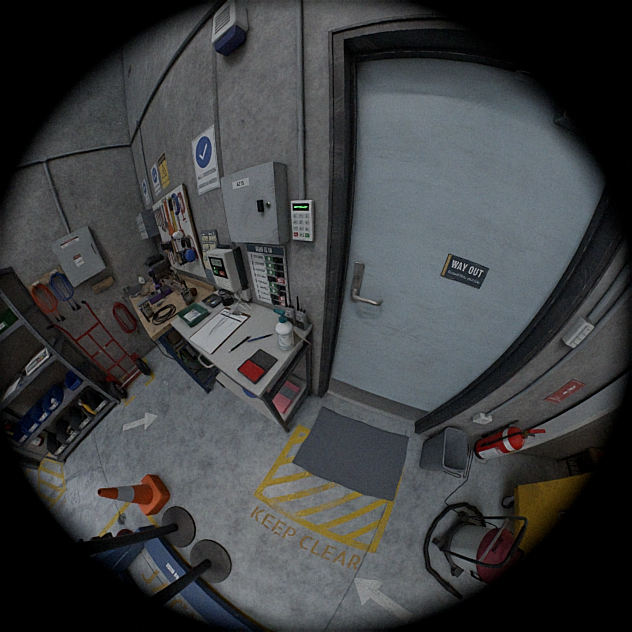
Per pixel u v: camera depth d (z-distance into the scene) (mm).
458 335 561
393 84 181
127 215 1007
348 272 688
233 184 489
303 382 1293
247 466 886
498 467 526
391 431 1079
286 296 806
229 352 692
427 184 348
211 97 298
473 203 298
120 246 1062
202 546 321
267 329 813
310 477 846
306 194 478
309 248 603
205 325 830
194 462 829
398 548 343
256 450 996
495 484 432
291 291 786
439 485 629
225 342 739
